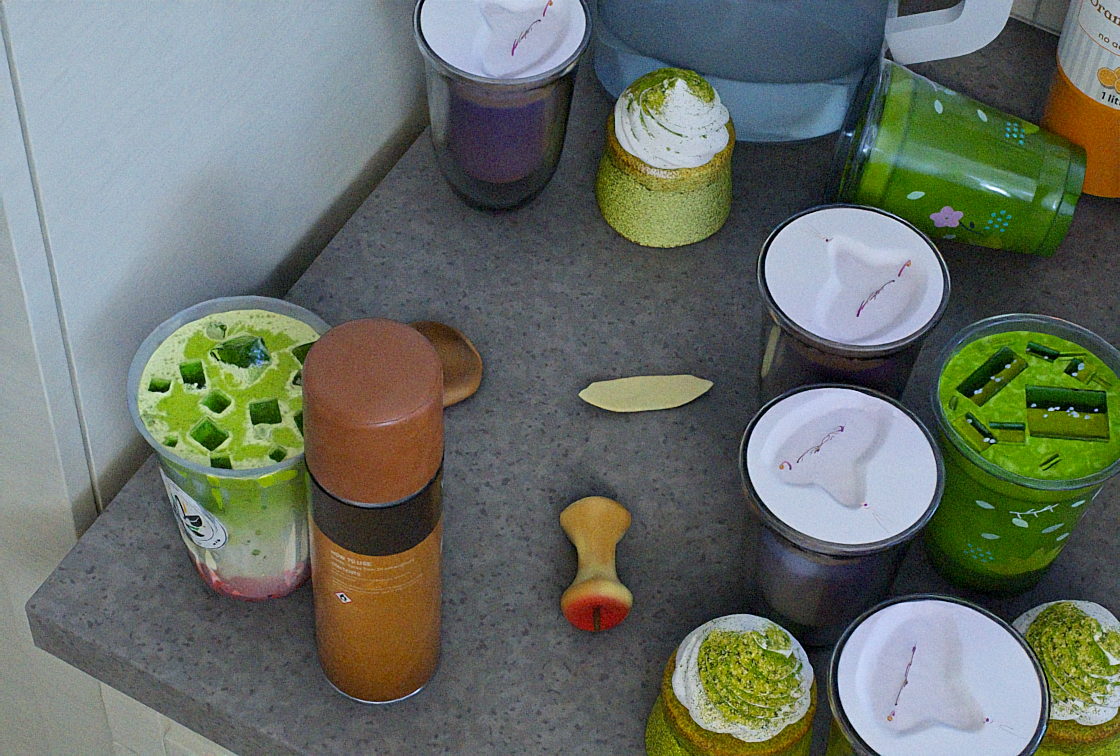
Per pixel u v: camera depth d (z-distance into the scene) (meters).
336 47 1.163
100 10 0.940
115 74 0.973
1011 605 1.085
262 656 1.045
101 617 1.053
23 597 1.223
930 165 1.163
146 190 1.043
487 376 1.151
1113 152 1.214
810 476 0.980
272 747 1.027
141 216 1.049
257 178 1.144
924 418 1.150
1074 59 1.189
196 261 1.122
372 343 0.888
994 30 1.217
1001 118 1.181
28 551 1.176
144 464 1.107
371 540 0.925
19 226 0.957
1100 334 1.190
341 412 0.867
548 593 1.075
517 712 1.035
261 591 1.052
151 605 1.059
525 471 1.117
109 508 1.090
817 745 1.033
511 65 1.122
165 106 1.025
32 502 1.132
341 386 0.874
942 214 1.177
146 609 1.057
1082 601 0.993
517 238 1.209
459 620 1.063
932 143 1.162
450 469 1.115
